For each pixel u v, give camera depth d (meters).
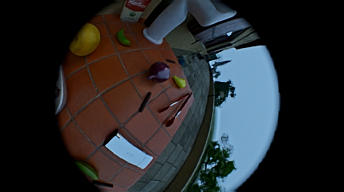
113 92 0.135
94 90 0.098
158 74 0.176
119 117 0.141
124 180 0.088
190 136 2.002
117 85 0.144
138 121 0.177
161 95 0.250
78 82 0.064
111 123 0.123
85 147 0.056
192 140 2.115
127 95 0.163
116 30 0.116
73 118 0.050
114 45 0.125
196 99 2.584
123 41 0.132
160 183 0.884
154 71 0.173
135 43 0.179
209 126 2.545
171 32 0.486
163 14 0.116
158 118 0.229
